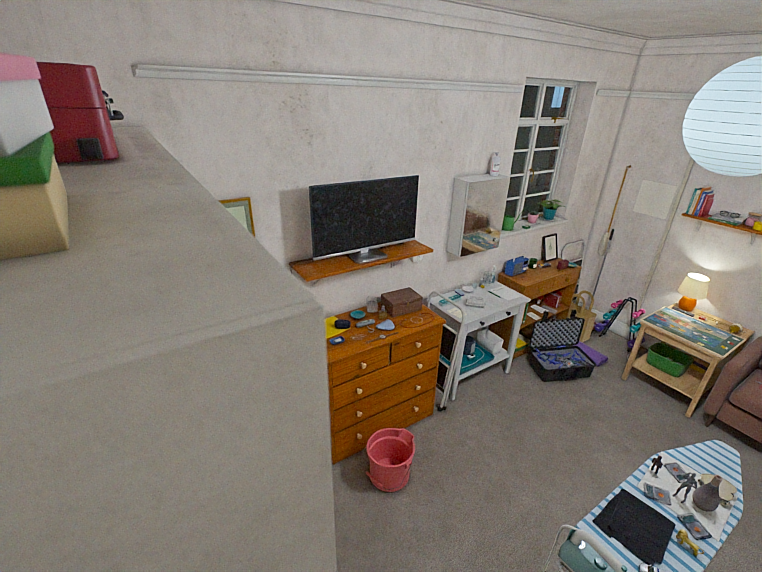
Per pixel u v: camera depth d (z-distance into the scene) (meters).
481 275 3.457
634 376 3.590
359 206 2.288
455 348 2.885
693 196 3.249
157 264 0.477
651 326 3.221
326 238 2.249
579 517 2.377
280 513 0.492
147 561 0.406
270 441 0.436
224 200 1.997
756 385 2.862
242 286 0.436
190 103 1.773
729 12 2.233
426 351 2.717
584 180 3.775
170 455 0.372
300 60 1.958
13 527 0.318
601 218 4.094
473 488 2.521
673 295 3.697
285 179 2.150
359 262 2.370
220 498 0.428
